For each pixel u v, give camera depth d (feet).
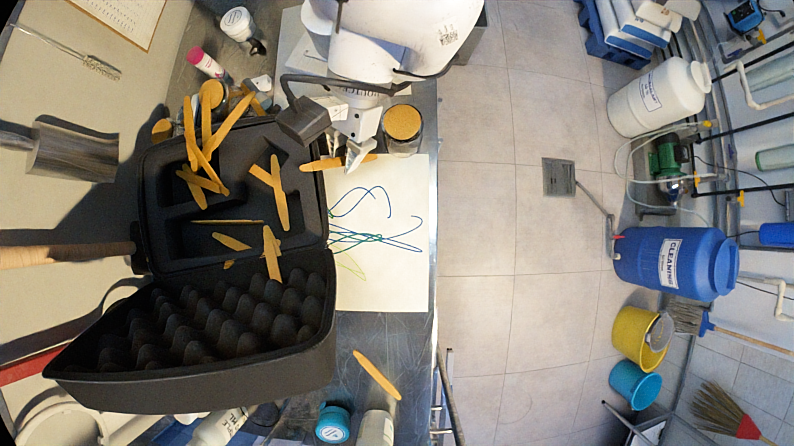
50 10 0.395
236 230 1.123
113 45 0.792
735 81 2.166
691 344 3.075
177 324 0.637
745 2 1.371
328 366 0.547
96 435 0.636
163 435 3.358
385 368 1.272
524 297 4.063
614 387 3.862
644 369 3.225
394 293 1.271
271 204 1.171
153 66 1.111
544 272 4.062
